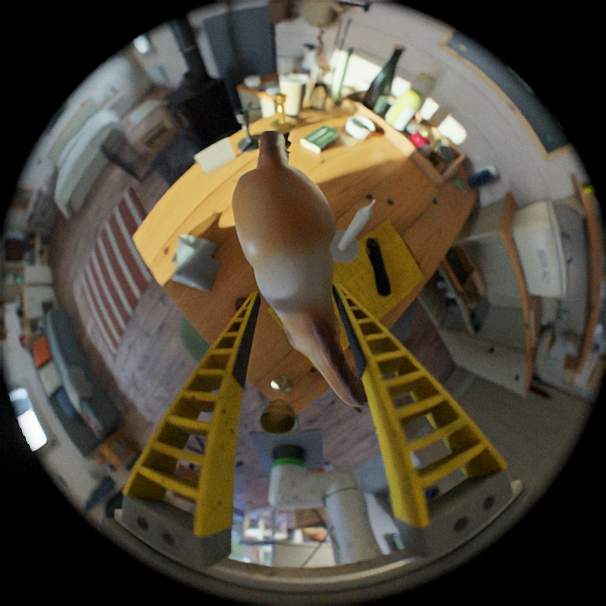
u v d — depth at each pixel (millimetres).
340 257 359
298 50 253
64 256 865
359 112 344
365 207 202
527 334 319
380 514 941
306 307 92
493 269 603
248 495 1223
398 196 391
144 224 348
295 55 293
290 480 356
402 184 390
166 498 765
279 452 491
